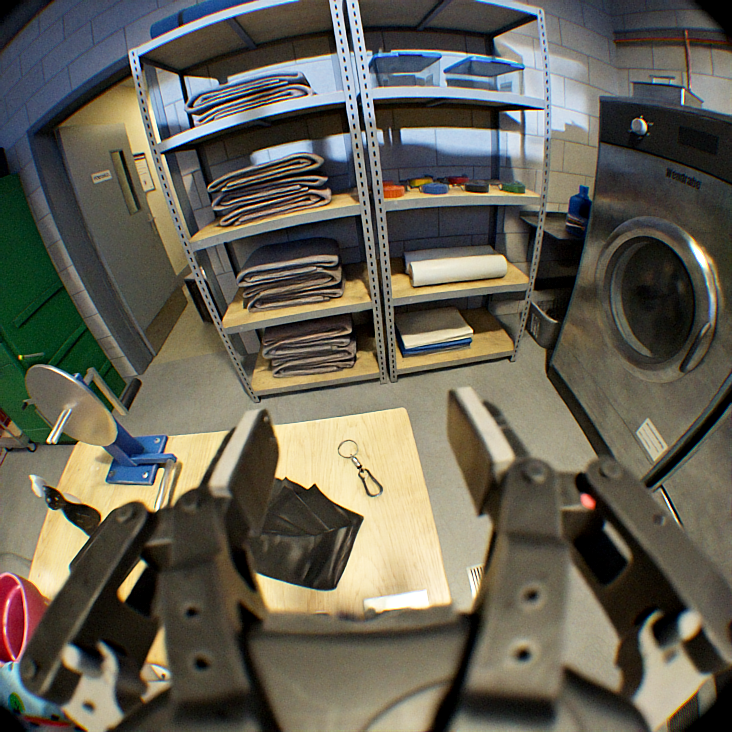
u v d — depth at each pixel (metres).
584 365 1.182
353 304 1.360
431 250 1.454
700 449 0.518
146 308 2.190
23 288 1.038
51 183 1.043
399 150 1.319
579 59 0.835
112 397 0.389
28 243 1.037
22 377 1.071
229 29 0.627
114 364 2.023
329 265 1.291
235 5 0.520
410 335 1.688
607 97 0.553
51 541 0.288
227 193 1.035
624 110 0.515
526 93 1.061
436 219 1.590
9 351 0.967
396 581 0.272
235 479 0.068
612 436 1.002
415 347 1.648
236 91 0.752
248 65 0.932
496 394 1.539
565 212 1.544
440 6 0.590
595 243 0.923
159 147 0.791
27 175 0.907
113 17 0.481
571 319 1.236
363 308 1.378
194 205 1.383
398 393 1.649
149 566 0.054
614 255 0.831
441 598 0.249
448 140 1.283
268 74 0.734
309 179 1.038
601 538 0.051
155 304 2.337
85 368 1.591
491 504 0.065
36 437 1.453
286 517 0.333
